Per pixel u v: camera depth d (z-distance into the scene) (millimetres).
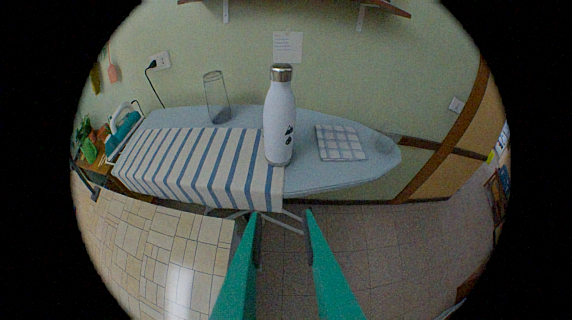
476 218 1232
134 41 364
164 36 406
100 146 644
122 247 256
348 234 1218
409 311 760
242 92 649
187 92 629
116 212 309
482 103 493
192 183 410
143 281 223
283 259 1084
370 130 600
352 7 369
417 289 878
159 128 545
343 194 1258
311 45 498
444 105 599
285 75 280
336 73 576
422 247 1115
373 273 1017
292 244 1157
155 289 222
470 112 561
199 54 503
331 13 398
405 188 1173
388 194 1269
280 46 503
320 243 74
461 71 423
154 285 228
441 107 613
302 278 1005
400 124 734
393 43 444
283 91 306
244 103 691
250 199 445
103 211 295
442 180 1119
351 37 459
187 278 261
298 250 1131
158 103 653
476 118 591
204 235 327
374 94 629
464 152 813
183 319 197
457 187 1230
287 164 474
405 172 1036
